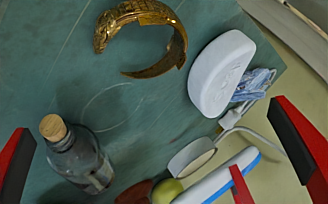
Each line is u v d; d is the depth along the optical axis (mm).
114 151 255
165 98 233
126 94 192
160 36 164
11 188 65
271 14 426
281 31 413
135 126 240
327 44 362
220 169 264
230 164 261
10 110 133
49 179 221
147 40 160
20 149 75
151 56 175
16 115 139
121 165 294
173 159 387
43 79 133
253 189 449
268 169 435
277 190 419
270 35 443
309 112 393
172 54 169
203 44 201
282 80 427
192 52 201
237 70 214
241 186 240
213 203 500
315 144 62
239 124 477
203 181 265
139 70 175
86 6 115
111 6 124
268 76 303
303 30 390
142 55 169
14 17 95
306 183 62
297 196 393
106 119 202
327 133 369
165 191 433
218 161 500
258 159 258
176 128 305
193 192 263
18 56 112
